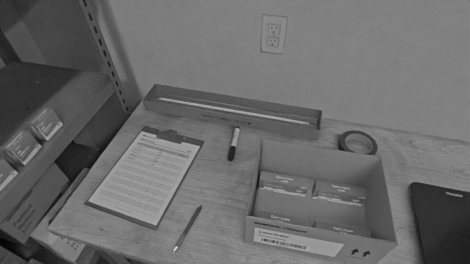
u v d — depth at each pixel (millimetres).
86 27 948
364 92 849
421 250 642
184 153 852
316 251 616
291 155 723
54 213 863
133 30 906
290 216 653
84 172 970
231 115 905
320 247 596
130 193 759
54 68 940
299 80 880
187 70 971
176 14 824
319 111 919
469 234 635
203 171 809
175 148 867
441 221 659
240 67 903
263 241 636
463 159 821
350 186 706
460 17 633
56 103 812
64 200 895
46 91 853
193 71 967
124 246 662
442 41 682
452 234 636
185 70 973
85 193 764
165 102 991
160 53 947
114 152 864
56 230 691
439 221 659
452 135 875
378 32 709
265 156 749
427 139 878
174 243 666
